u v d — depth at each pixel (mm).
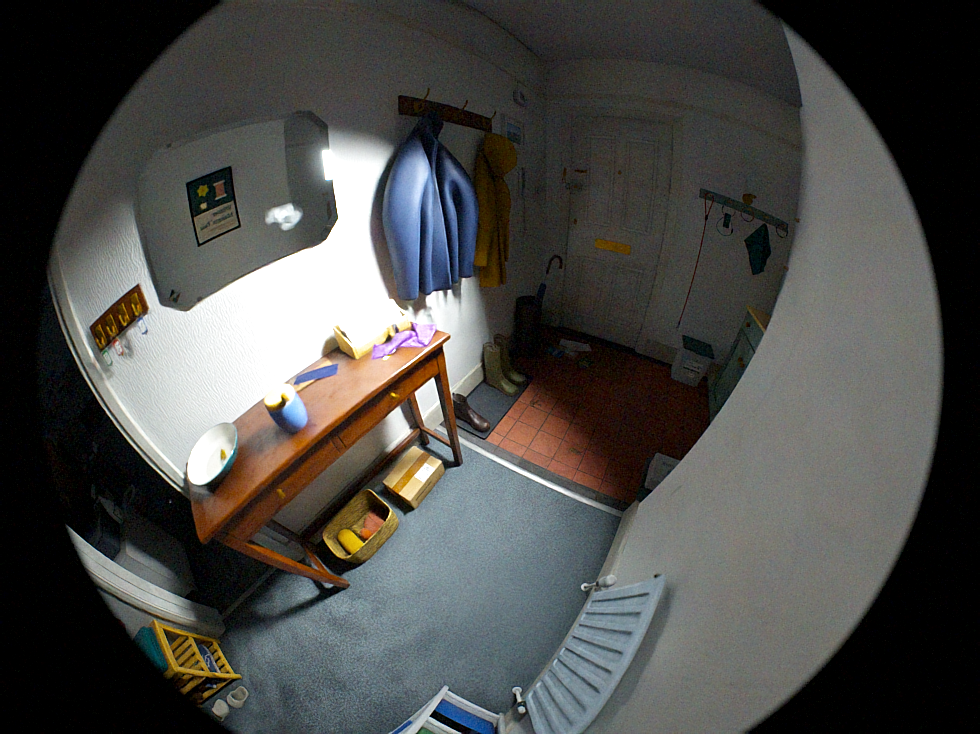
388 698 329
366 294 888
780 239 893
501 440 1482
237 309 490
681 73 611
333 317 798
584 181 1612
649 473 1153
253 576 637
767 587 101
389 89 530
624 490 1152
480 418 1552
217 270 391
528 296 1986
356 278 825
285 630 468
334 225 660
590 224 1800
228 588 503
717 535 299
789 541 116
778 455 228
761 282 1162
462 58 635
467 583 838
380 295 946
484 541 1004
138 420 223
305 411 547
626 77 870
